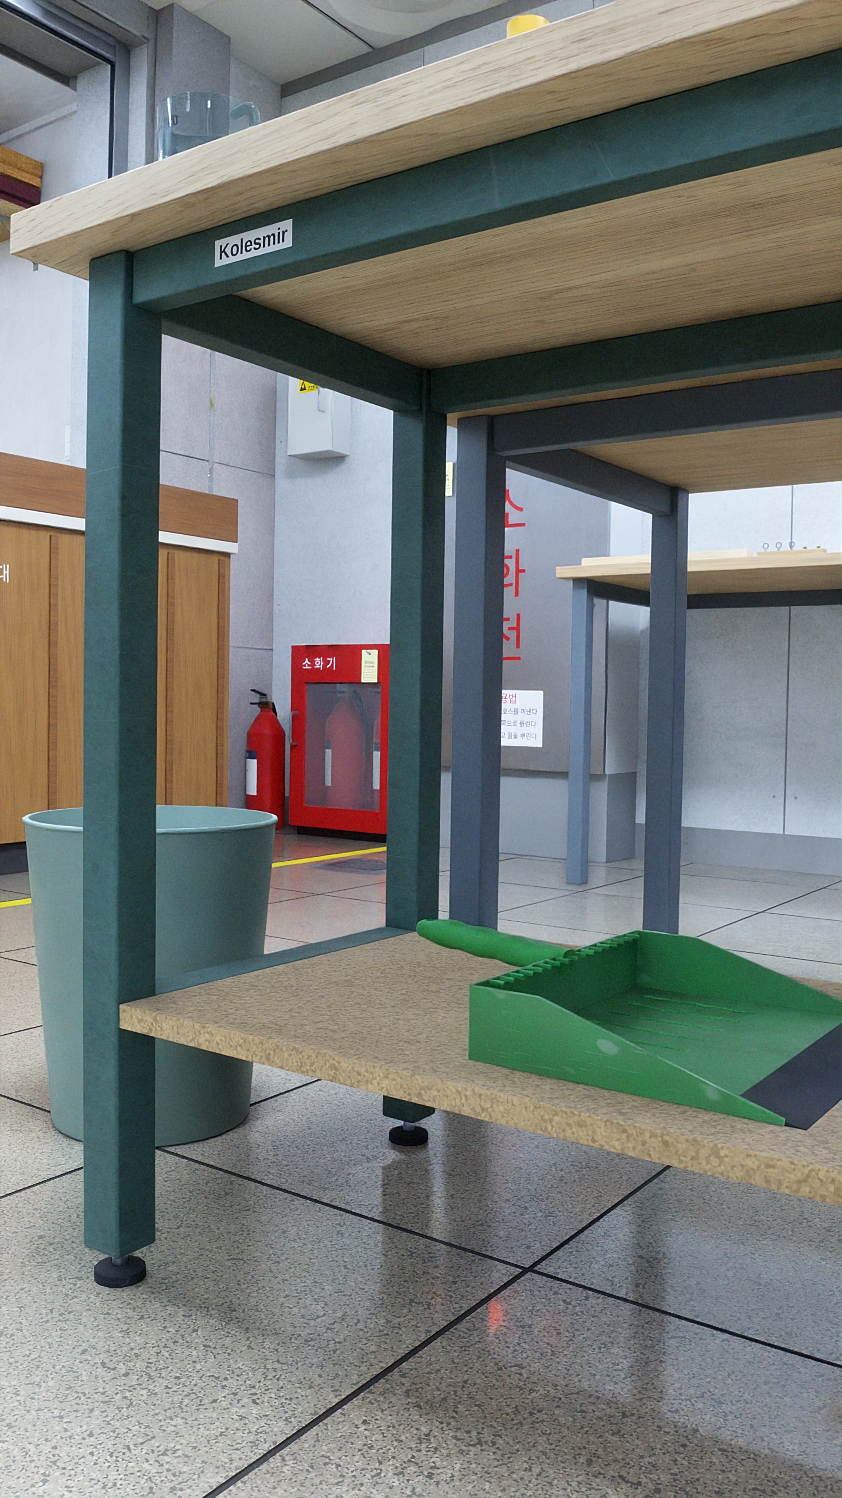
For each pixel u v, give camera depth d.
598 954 0.908
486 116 0.664
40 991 1.246
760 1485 0.681
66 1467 0.688
